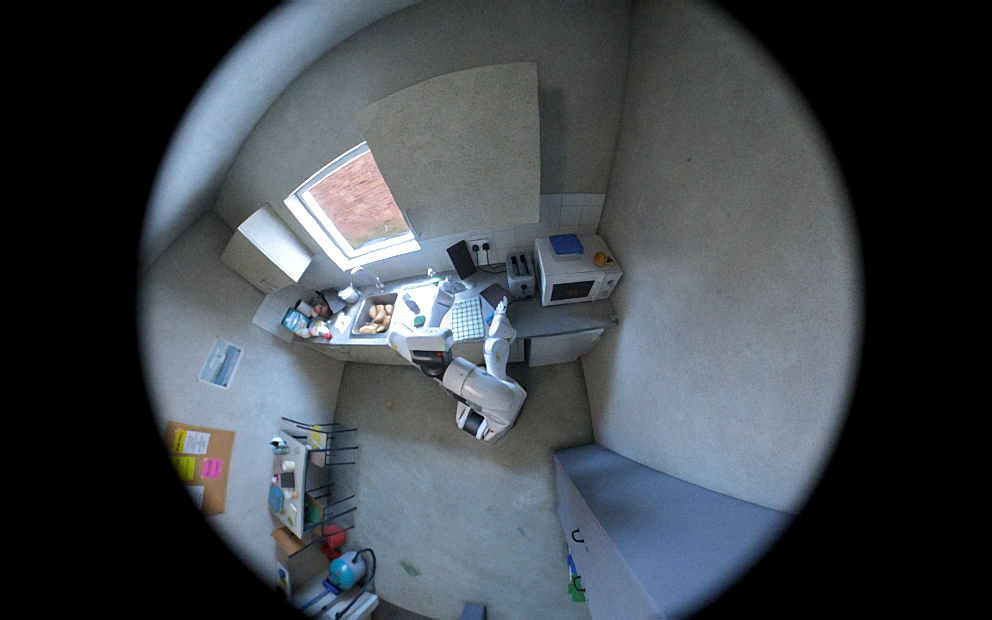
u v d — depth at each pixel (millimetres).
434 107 337
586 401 1467
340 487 989
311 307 1334
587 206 950
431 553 678
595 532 279
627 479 482
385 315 1293
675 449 393
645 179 526
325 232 1019
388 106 301
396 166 473
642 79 281
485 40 278
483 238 1150
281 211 648
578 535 398
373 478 1121
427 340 435
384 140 387
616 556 146
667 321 550
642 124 408
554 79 408
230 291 561
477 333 1038
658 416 545
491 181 573
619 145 600
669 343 536
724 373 270
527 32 251
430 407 1603
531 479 1127
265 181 445
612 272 848
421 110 337
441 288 859
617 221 831
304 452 701
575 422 1374
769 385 128
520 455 1272
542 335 1001
